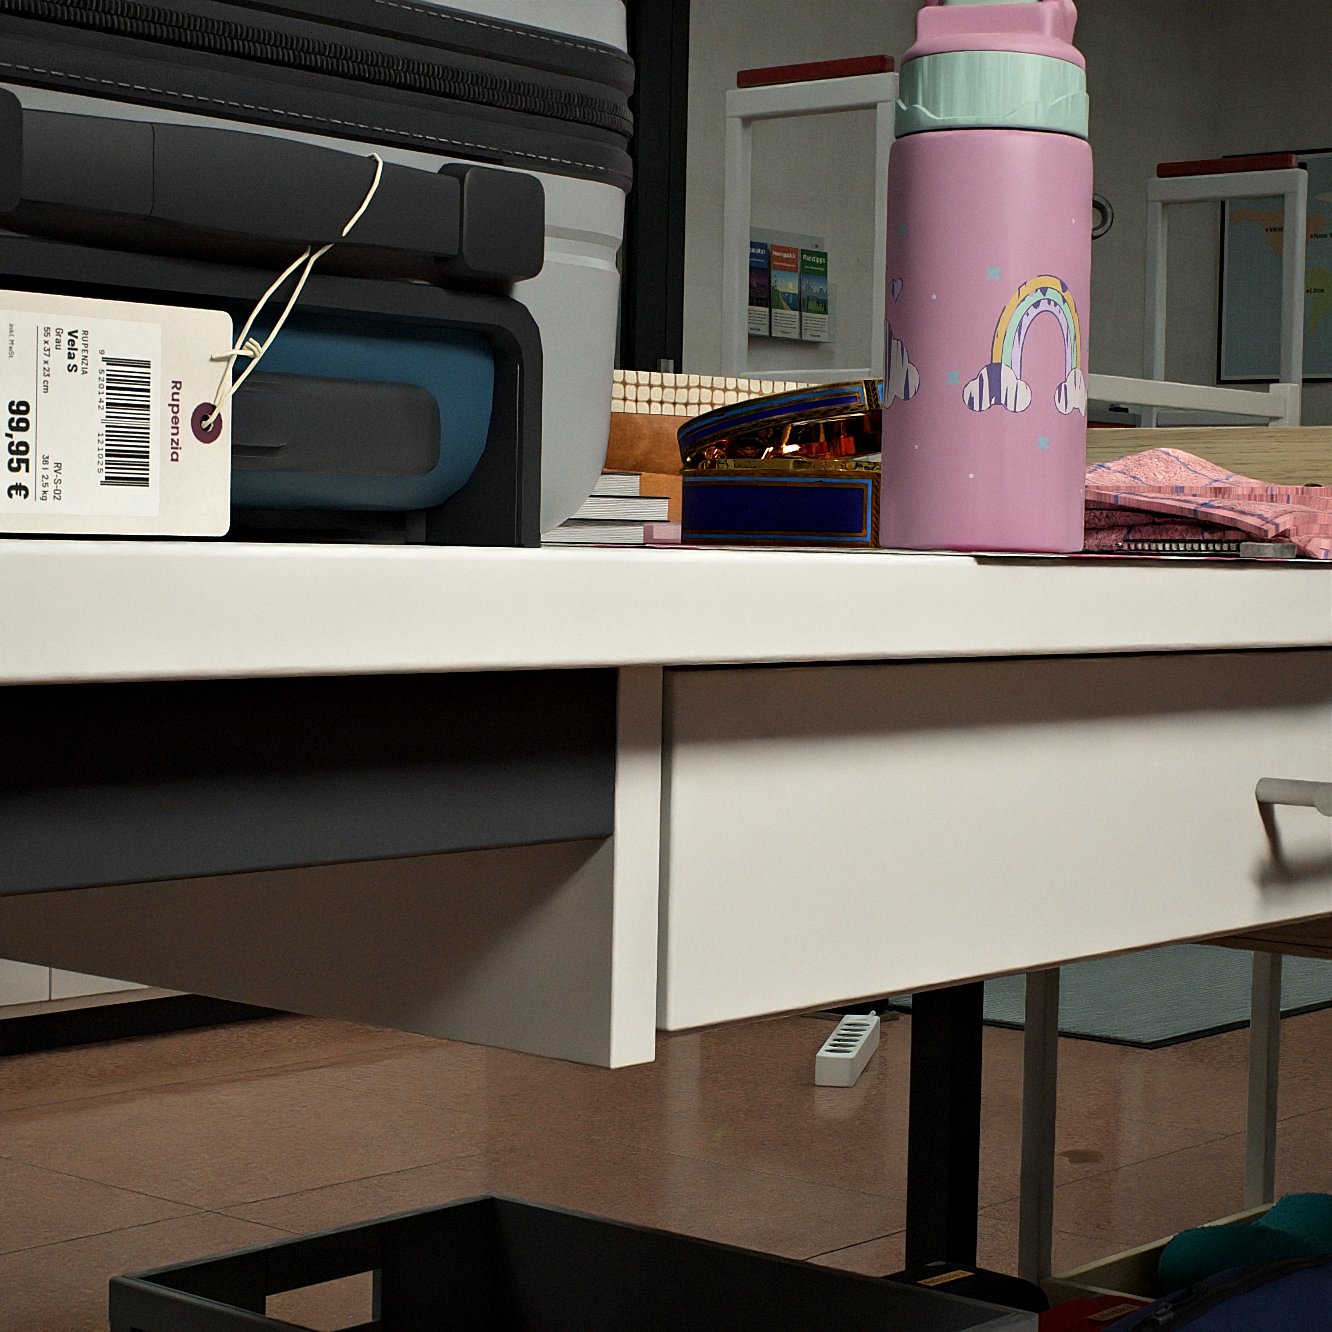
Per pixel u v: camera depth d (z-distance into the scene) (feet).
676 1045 14.118
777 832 2.796
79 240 2.217
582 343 2.688
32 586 1.954
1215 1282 5.392
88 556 1.989
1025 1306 6.611
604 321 2.720
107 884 2.183
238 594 2.095
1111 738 3.256
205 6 2.299
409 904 2.801
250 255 2.356
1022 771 3.120
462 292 2.538
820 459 4.235
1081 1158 11.653
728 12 21.182
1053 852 3.174
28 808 2.121
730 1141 11.878
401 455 2.502
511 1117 12.276
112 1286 5.068
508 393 2.612
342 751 2.360
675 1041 14.230
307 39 2.380
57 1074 13.005
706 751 2.708
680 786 2.681
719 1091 12.957
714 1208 10.675
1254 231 26.437
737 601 2.535
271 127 2.361
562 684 2.560
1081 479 3.342
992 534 3.273
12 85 2.154
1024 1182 7.363
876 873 2.923
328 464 2.440
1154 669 3.321
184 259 2.286
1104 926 3.263
